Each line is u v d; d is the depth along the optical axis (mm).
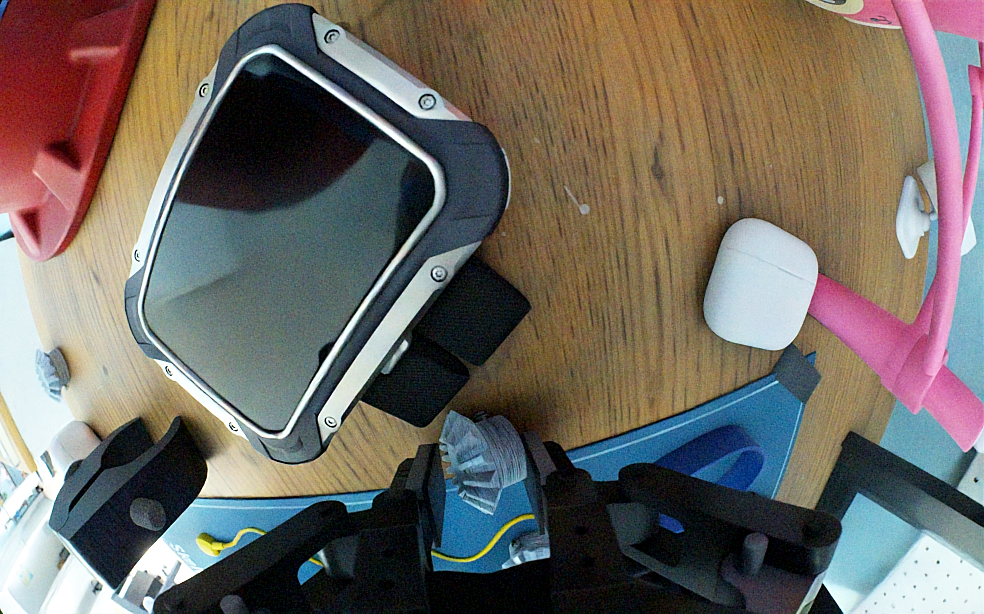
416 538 58
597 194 108
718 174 108
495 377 125
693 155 105
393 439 130
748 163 107
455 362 119
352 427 127
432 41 88
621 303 120
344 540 70
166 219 61
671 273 118
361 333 76
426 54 89
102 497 60
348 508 140
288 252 68
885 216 120
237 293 69
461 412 129
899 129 102
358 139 62
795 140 105
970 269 97
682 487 70
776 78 96
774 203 113
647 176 107
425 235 71
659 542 75
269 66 54
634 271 117
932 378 54
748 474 143
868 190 114
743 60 94
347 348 77
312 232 67
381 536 58
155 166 86
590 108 99
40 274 84
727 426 143
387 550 54
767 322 106
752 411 144
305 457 88
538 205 107
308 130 60
